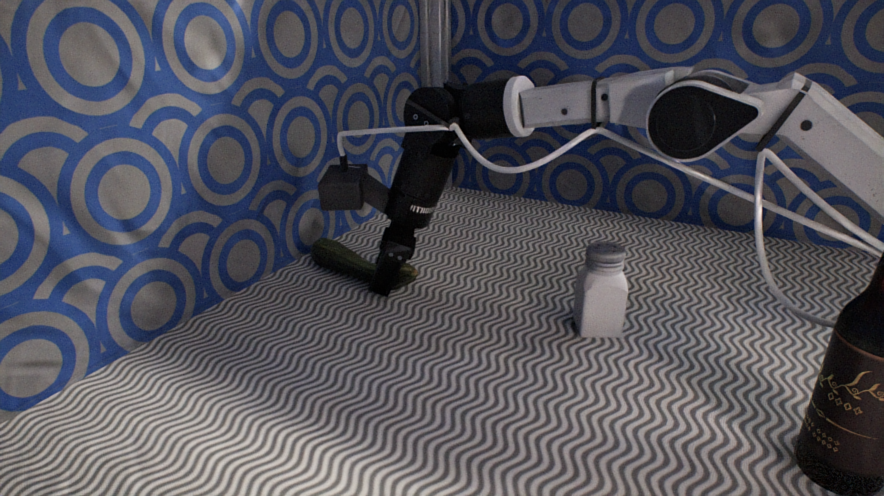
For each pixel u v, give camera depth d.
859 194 0.420
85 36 0.497
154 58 0.557
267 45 0.678
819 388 0.411
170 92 0.580
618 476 0.436
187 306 0.651
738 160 0.831
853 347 0.377
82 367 0.555
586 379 0.546
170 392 0.536
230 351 0.597
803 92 0.415
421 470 0.445
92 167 0.525
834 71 0.736
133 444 0.474
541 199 1.008
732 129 0.432
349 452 0.463
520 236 0.864
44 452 0.466
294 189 0.768
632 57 0.848
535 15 0.894
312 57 0.749
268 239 0.744
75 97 0.500
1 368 0.490
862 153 0.409
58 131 0.493
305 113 0.758
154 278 0.606
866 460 0.394
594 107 0.503
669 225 0.896
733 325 0.628
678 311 0.658
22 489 0.431
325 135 0.802
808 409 0.427
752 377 0.544
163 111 0.577
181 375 0.560
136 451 0.467
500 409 0.508
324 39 0.762
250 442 0.475
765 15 0.749
